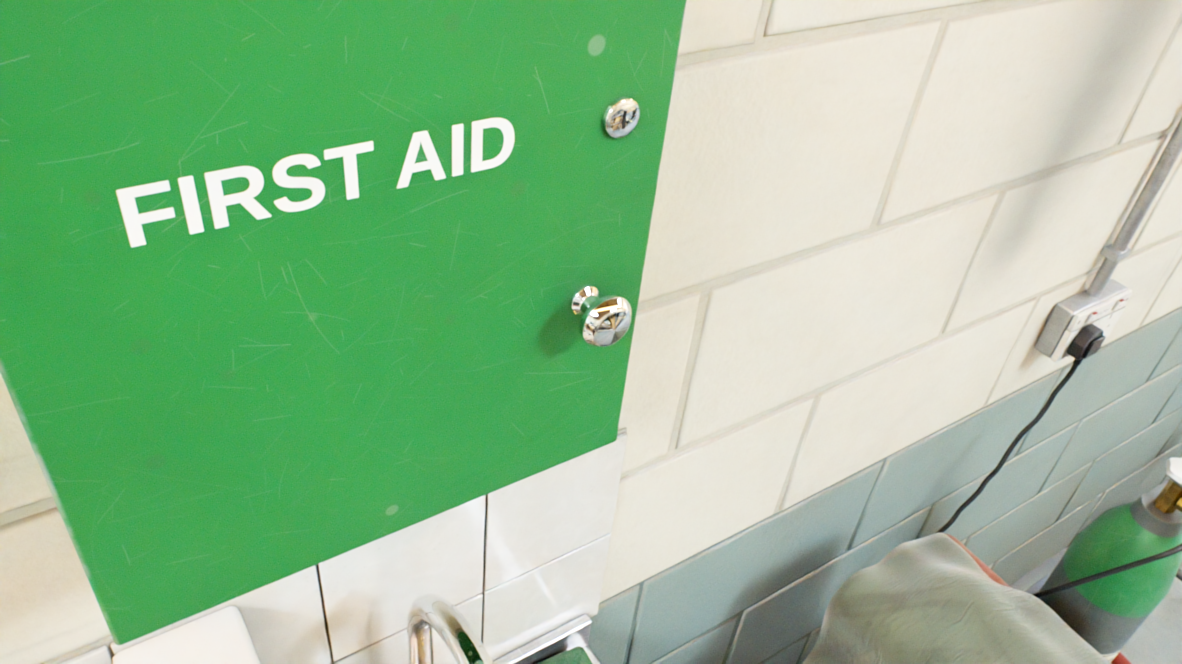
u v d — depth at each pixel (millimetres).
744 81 700
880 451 1289
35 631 627
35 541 584
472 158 433
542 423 586
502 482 599
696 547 1137
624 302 517
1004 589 1170
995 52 868
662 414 913
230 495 472
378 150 402
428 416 522
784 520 1243
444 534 808
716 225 784
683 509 1056
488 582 895
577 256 513
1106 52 986
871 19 743
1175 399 2104
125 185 350
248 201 381
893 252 982
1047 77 948
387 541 769
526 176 458
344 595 779
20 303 354
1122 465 2201
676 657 1316
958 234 1041
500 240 474
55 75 314
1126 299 1375
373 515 546
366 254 431
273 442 468
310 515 515
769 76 713
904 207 940
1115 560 1324
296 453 481
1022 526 2004
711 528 1129
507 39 406
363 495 530
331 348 453
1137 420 2021
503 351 525
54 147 328
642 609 1154
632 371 841
